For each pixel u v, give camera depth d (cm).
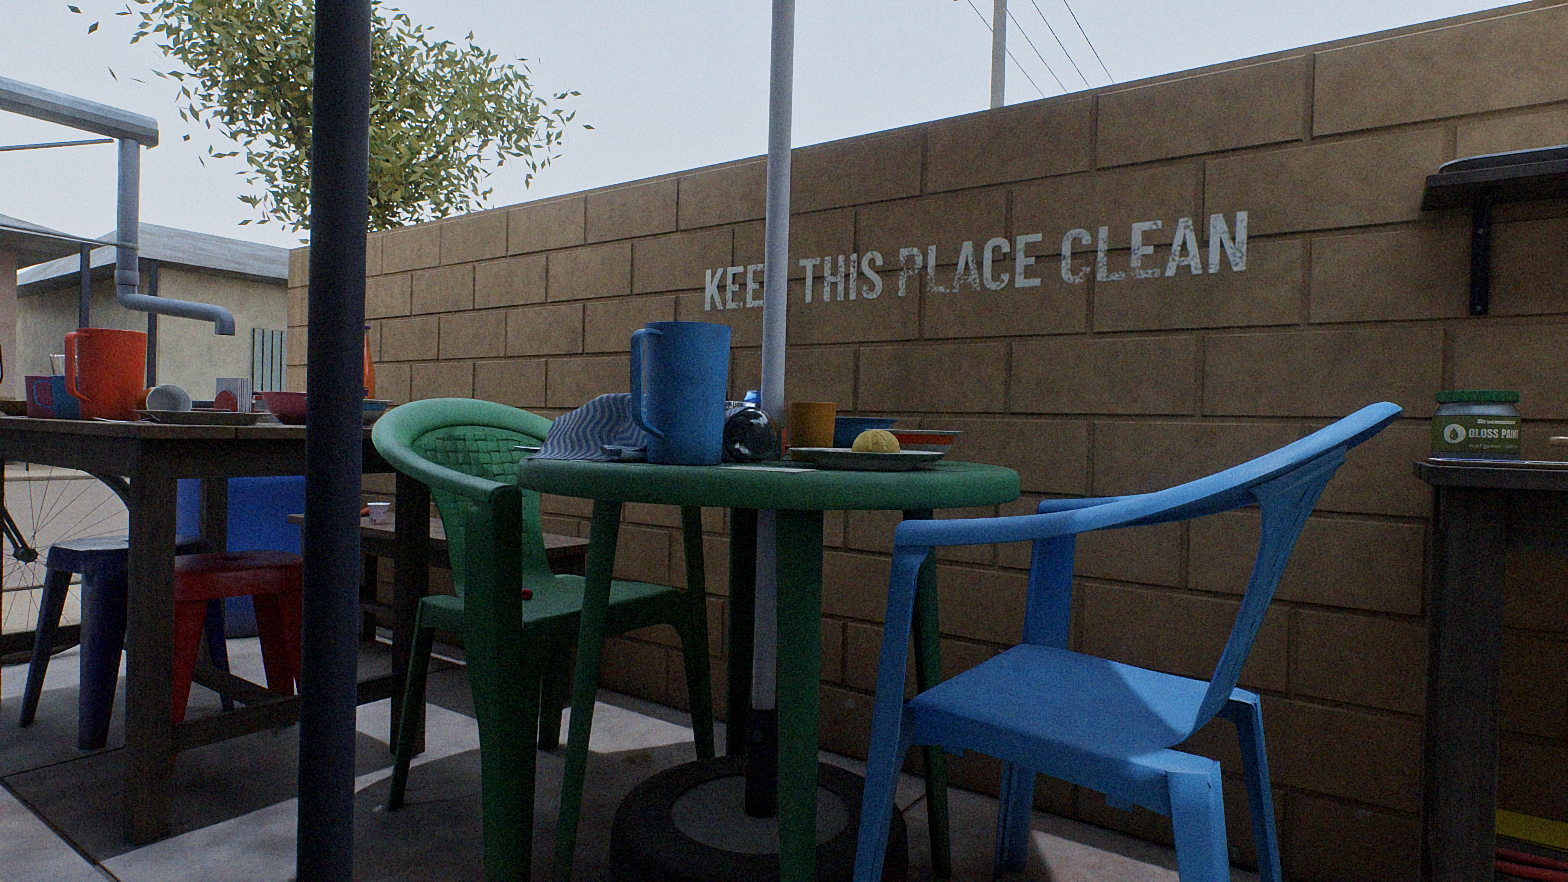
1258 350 150.5
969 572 181.2
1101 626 165.4
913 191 189.1
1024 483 174.4
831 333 201.3
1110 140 165.1
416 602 191.8
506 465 188.0
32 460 187.4
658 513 232.4
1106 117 165.6
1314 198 145.9
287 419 198.5
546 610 152.2
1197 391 156.5
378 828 157.8
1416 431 137.7
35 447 186.3
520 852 138.5
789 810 110.7
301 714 79.2
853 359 197.6
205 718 159.3
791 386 207.6
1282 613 148.1
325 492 78.4
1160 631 159.3
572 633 151.3
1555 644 127.8
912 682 188.4
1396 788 138.8
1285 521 88.5
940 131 185.7
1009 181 176.7
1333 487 144.1
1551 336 128.4
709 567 222.0
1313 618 145.6
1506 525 100.0
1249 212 151.5
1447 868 102.8
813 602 113.1
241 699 181.1
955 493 109.2
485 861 136.3
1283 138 148.5
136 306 307.1
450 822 160.9
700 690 178.7
